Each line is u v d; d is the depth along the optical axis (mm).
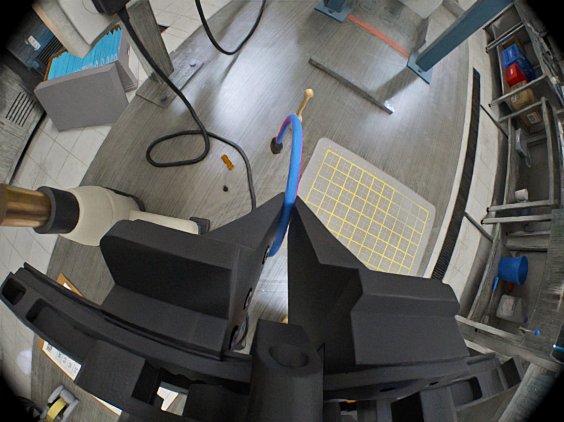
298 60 401
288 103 389
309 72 403
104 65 772
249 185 362
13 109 638
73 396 262
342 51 422
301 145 104
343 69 416
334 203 385
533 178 1389
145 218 280
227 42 381
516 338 728
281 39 400
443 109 460
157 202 341
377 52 439
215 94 369
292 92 393
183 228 279
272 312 357
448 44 343
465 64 512
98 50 820
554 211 773
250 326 350
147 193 339
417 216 412
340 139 400
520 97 1294
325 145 390
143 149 342
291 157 103
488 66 1753
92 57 804
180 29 1169
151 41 250
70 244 306
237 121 372
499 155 1580
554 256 692
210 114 366
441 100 462
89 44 141
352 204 390
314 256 66
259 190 369
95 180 323
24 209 110
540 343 555
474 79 1628
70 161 1002
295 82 396
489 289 1172
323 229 82
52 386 254
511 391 517
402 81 442
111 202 239
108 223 229
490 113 1619
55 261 296
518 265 1013
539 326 613
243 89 378
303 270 75
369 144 409
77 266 305
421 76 451
